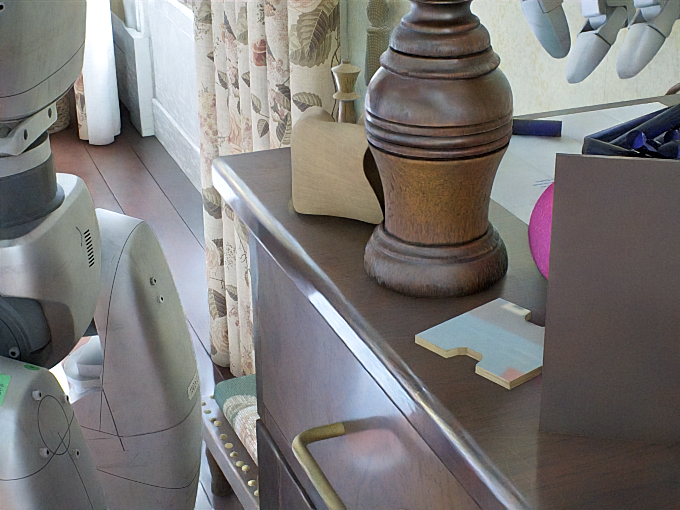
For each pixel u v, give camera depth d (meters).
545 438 0.488
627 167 0.440
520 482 0.460
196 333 2.255
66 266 0.759
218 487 1.773
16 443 0.670
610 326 0.467
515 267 0.641
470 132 0.573
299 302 0.732
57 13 0.707
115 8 3.636
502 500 0.459
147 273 0.900
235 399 1.664
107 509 0.746
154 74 3.267
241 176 0.776
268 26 1.659
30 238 0.731
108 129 3.236
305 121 0.681
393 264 0.611
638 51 0.729
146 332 0.895
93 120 3.217
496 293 0.612
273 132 1.721
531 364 0.536
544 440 0.487
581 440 0.486
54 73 0.717
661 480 0.460
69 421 0.725
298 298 0.733
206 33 1.870
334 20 1.627
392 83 0.580
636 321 0.464
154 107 3.278
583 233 0.454
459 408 0.510
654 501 0.448
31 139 0.744
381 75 0.590
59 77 0.728
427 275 0.603
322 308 0.631
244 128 1.808
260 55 1.705
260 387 0.865
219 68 1.860
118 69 3.617
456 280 0.603
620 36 1.154
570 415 0.487
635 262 0.454
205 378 2.099
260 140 1.763
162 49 3.101
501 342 0.555
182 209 2.832
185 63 2.883
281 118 1.700
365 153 0.675
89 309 0.807
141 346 0.896
